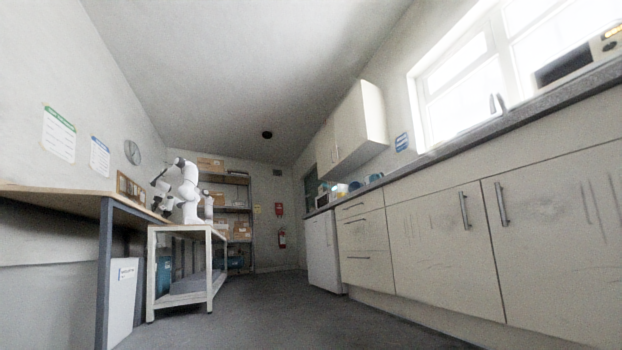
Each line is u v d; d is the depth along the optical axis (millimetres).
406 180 858
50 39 976
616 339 401
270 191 3468
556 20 815
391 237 946
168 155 2788
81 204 880
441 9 1124
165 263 1497
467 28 1077
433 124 1308
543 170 487
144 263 1135
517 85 912
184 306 1433
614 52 642
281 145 2958
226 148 2941
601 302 416
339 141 1730
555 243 472
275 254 3352
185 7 1236
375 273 1056
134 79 1710
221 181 3009
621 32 630
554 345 510
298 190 3448
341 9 1300
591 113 421
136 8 1226
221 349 758
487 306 600
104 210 784
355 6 1289
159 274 1404
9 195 711
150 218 1228
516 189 533
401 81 1390
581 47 698
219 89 1873
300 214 3388
